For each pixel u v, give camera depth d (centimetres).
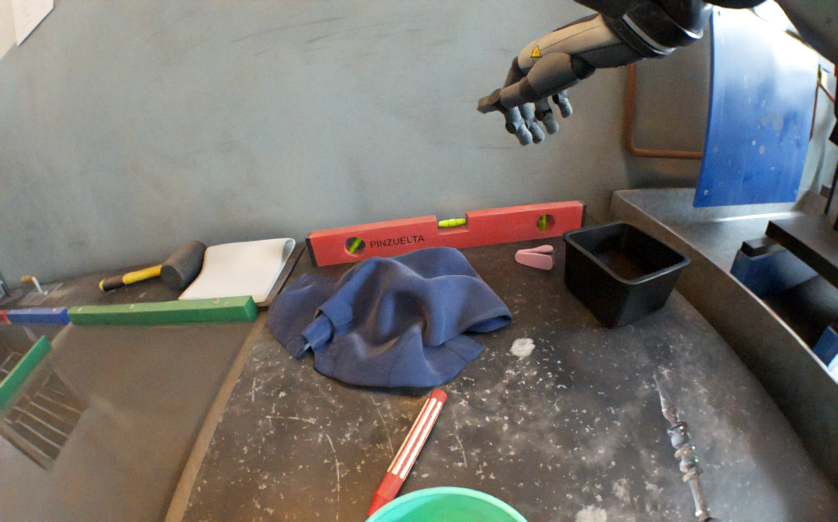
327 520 16.3
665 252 29.1
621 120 46.7
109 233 53.4
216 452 20.5
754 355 20.6
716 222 52.7
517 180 52.5
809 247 19.2
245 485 18.2
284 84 42.9
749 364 21.2
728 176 37.9
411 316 31.9
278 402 25.6
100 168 45.5
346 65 42.2
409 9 38.2
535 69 19.5
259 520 15.8
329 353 30.1
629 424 19.5
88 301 44.9
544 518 15.0
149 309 36.9
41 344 29.7
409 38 40.5
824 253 17.3
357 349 28.6
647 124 46.8
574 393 23.3
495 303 31.3
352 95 44.6
